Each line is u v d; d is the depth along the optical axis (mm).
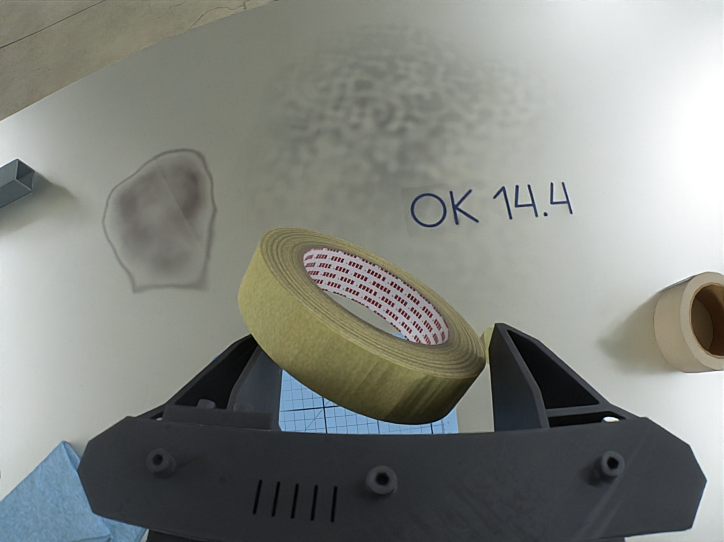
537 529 50
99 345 420
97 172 486
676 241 393
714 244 387
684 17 484
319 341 107
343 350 105
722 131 426
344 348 105
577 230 408
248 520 55
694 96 444
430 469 60
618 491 52
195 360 406
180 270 435
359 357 105
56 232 468
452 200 428
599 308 384
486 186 430
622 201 412
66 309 436
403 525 53
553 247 405
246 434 66
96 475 60
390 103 469
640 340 370
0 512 363
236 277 426
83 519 356
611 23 488
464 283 404
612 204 412
